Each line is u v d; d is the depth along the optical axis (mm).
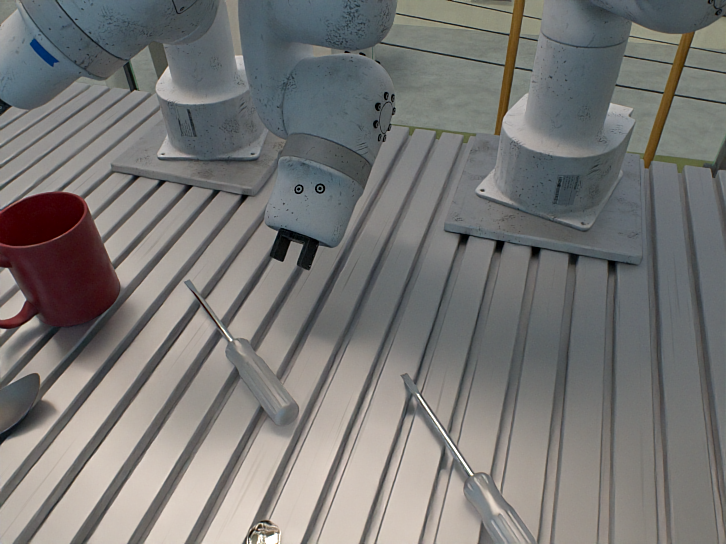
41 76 381
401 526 401
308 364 507
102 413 476
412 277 601
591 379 486
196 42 655
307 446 448
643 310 541
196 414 473
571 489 417
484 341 520
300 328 538
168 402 484
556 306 548
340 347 535
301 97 486
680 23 426
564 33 526
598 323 531
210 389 490
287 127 506
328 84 478
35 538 403
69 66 381
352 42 439
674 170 707
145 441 463
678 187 682
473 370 512
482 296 563
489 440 448
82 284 526
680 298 551
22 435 463
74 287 522
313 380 494
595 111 568
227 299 568
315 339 527
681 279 570
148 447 465
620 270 582
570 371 493
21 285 518
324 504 427
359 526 402
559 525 399
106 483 431
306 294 570
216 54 673
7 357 522
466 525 400
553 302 552
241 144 733
